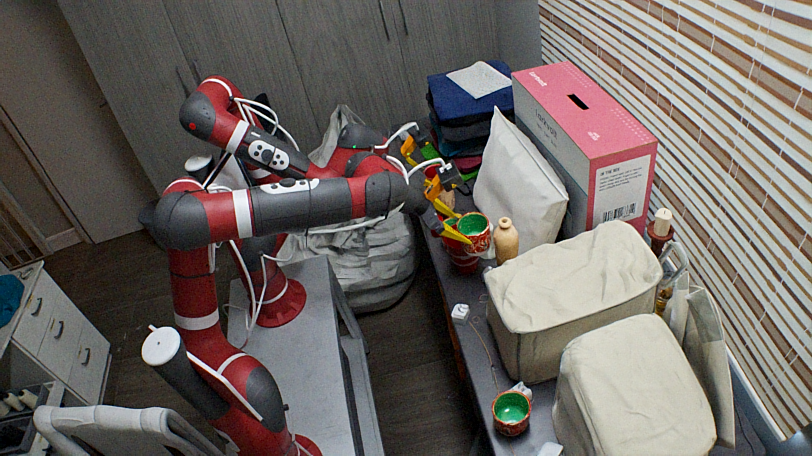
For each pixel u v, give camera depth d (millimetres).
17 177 2891
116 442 1095
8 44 2199
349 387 1798
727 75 762
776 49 615
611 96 1299
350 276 2095
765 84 664
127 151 2843
